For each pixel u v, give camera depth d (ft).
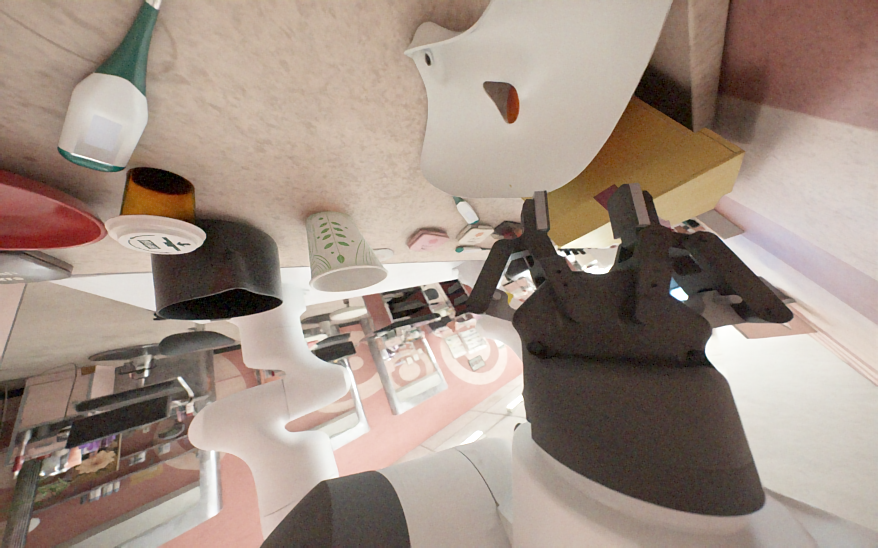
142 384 6.917
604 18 0.305
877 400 4.778
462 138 0.613
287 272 1.573
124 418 5.887
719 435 0.205
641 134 0.530
